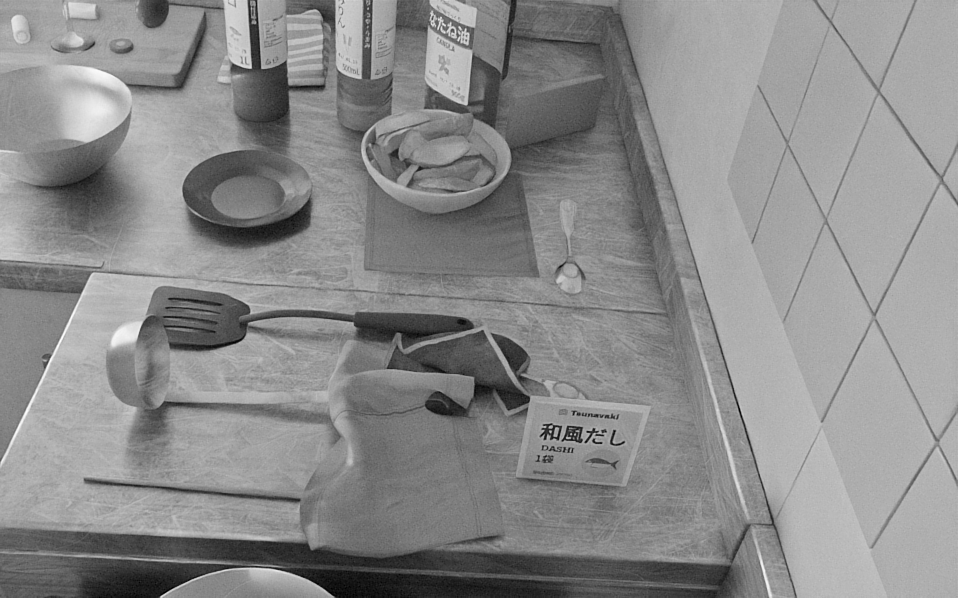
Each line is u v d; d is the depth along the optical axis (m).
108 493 0.739
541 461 0.774
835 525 0.615
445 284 0.976
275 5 1.090
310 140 1.161
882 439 0.553
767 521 0.715
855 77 0.618
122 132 1.023
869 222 0.586
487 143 1.100
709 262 0.913
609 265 1.029
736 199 0.833
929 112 0.524
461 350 0.874
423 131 1.059
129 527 0.718
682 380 0.902
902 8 0.562
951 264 0.493
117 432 0.786
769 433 0.736
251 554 0.735
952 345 0.488
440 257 1.008
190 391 0.822
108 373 0.760
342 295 0.946
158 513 0.729
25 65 1.195
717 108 0.919
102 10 1.324
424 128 1.058
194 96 1.213
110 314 0.892
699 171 0.965
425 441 0.802
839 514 0.610
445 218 1.063
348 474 0.736
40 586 0.759
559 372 0.893
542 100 1.170
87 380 0.826
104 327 0.878
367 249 1.006
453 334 0.889
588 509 0.774
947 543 0.481
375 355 0.878
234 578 0.628
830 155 0.648
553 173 1.160
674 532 0.765
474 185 1.027
